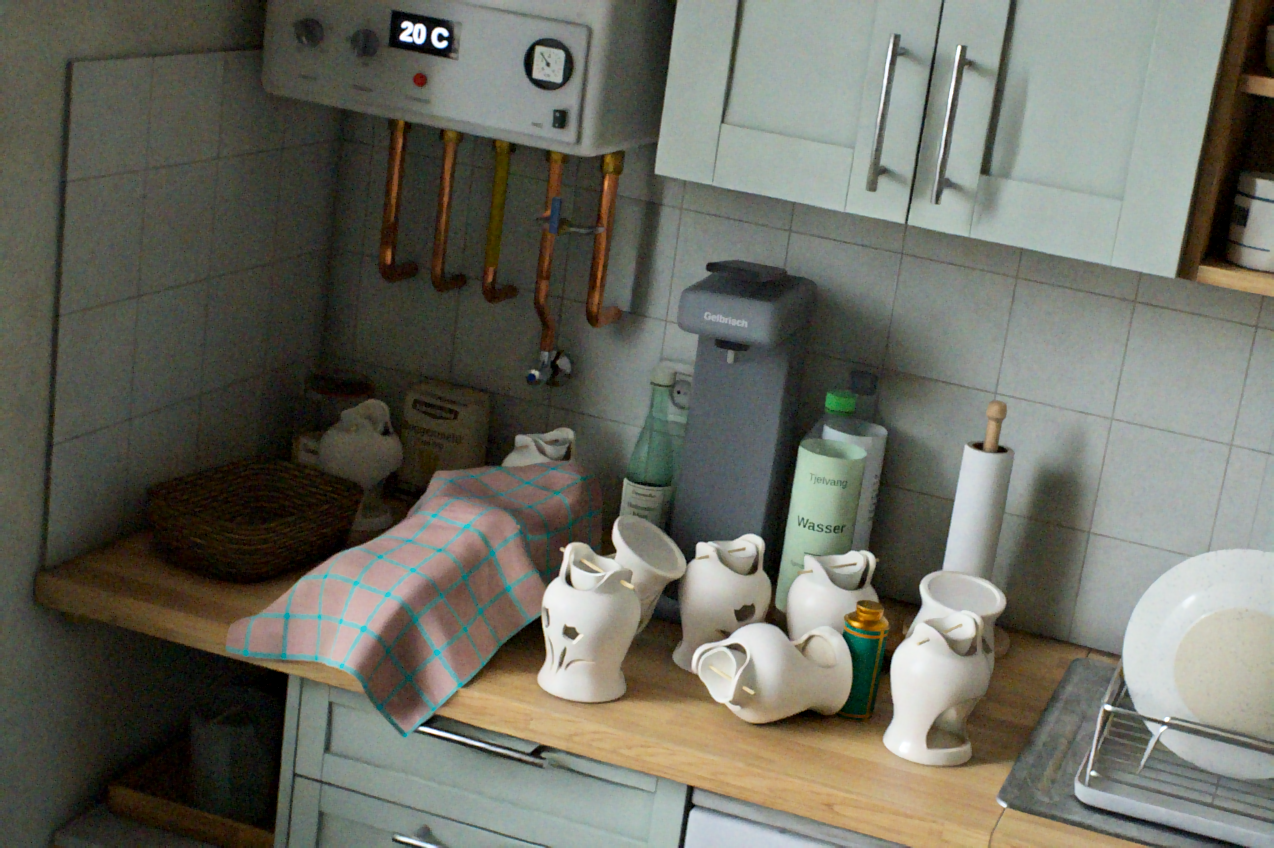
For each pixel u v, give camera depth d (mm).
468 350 2839
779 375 2562
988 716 2399
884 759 2238
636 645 2445
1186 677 2212
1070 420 2612
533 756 2239
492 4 2377
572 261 2764
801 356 2621
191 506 2542
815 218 2652
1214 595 2186
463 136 2771
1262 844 2156
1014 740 2343
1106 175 2208
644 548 2364
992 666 2356
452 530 2328
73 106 2248
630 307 2754
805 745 2242
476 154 2771
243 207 2622
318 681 2300
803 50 2275
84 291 2341
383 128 2803
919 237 2617
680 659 2400
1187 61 2150
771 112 2302
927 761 2238
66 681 2493
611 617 2234
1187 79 2154
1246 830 2156
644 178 2708
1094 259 2224
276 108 2646
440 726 2313
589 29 2343
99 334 2386
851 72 2265
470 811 2326
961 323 2626
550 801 2302
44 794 2501
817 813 2154
